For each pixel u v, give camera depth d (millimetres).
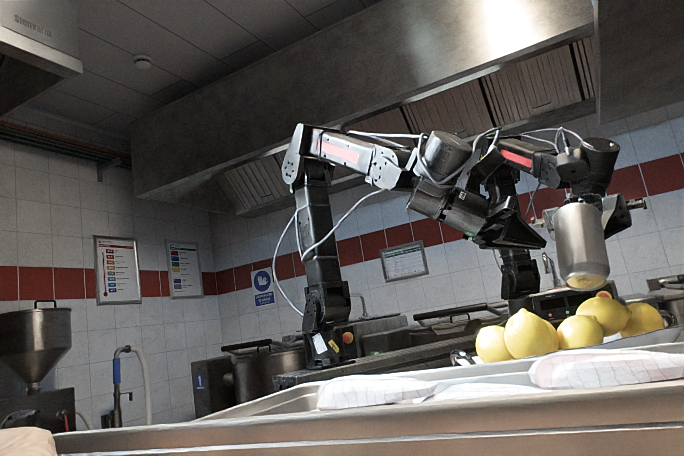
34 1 1580
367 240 3513
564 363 406
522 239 689
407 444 221
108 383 3064
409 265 3342
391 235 3429
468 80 2820
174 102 2939
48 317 2424
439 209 681
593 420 191
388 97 2266
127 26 2447
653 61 722
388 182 716
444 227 3256
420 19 2230
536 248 707
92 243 3196
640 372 380
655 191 2712
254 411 550
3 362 2345
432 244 3283
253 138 2621
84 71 2758
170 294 3666
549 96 2790
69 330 2541
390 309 3376
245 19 2542
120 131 3539
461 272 3172
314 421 248
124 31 2481
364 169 777
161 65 2822
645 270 2696
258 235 3979
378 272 3447
